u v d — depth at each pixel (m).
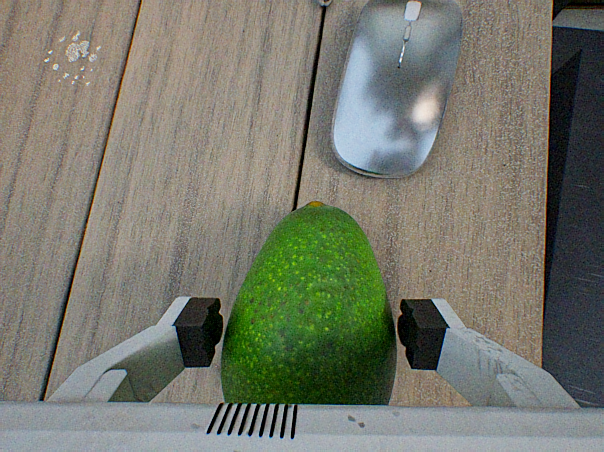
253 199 0.163
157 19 0.191
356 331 0.086
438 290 0.143
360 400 0.083
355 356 0.084
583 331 0.560
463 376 0.082
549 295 0.578
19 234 0.180
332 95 0.166
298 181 0.168
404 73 0.137
